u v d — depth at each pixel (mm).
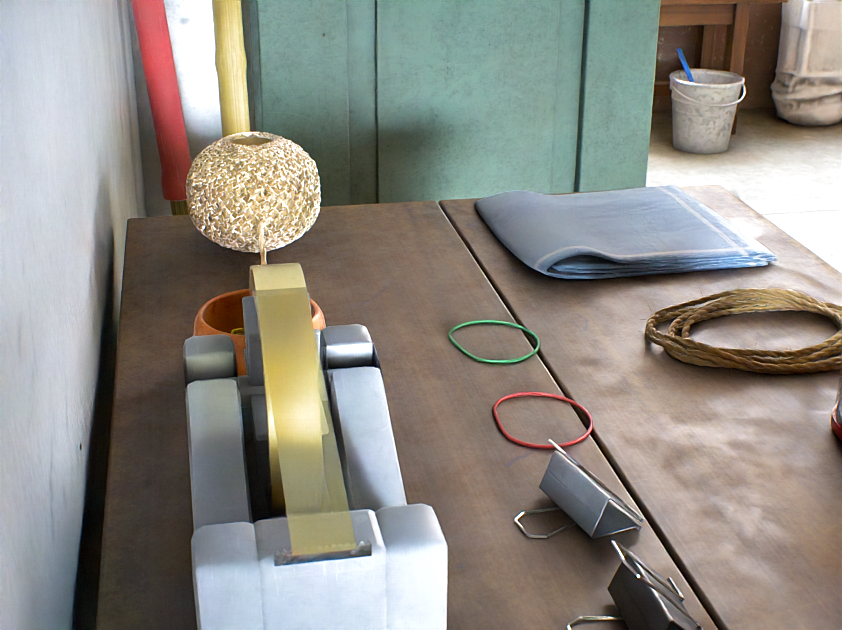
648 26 1427
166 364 621
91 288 632
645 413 575
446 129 1380
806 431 559
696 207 826
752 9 4031
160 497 505
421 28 1321
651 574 425
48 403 426
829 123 3946
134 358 627
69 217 546
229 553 342
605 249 748
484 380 606
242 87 1062
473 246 783
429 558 348
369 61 1317
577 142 1461
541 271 726
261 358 440
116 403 582
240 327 645
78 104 633
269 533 351
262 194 731
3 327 342
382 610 353
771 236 803
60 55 557
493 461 533
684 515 494
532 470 527
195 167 746
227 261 756
